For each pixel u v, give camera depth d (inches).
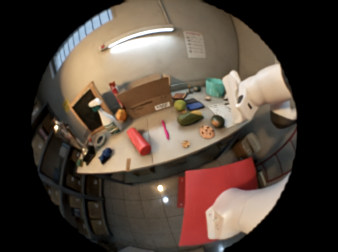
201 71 22.56
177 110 17.64
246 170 6.22
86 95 12.99
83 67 9.70
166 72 21.70
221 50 14.10
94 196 24.11
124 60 15.22
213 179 7.79
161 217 22.61
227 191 5.53
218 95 19.17
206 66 20.89
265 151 14.72
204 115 15.54
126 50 12.84
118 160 12.62
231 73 6.17
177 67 20.83
